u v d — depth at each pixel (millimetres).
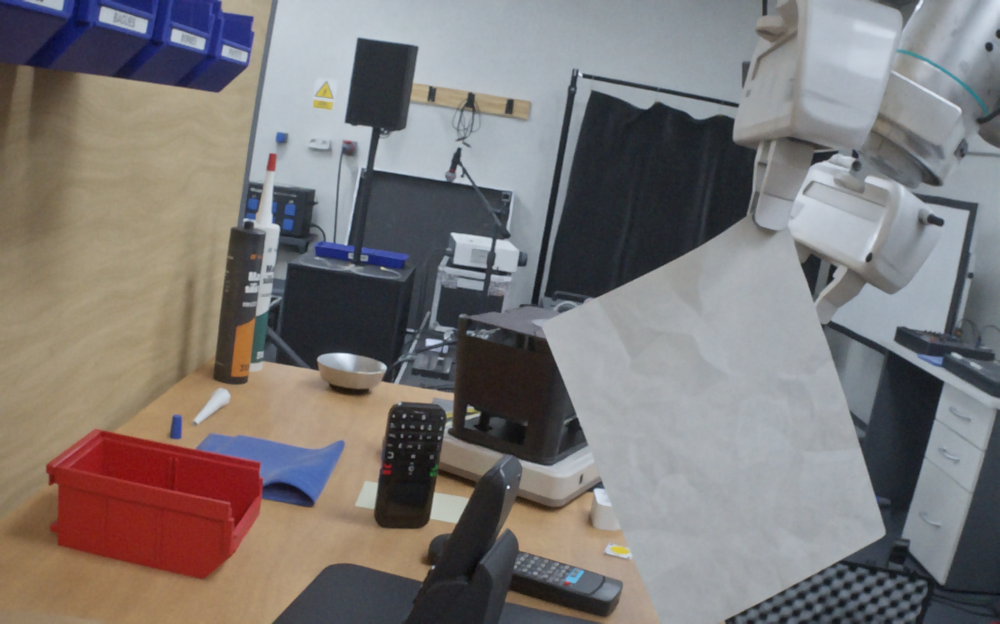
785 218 499
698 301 527
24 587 666
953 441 3316
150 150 1066
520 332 1050
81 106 852
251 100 1464
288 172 6203
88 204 916
